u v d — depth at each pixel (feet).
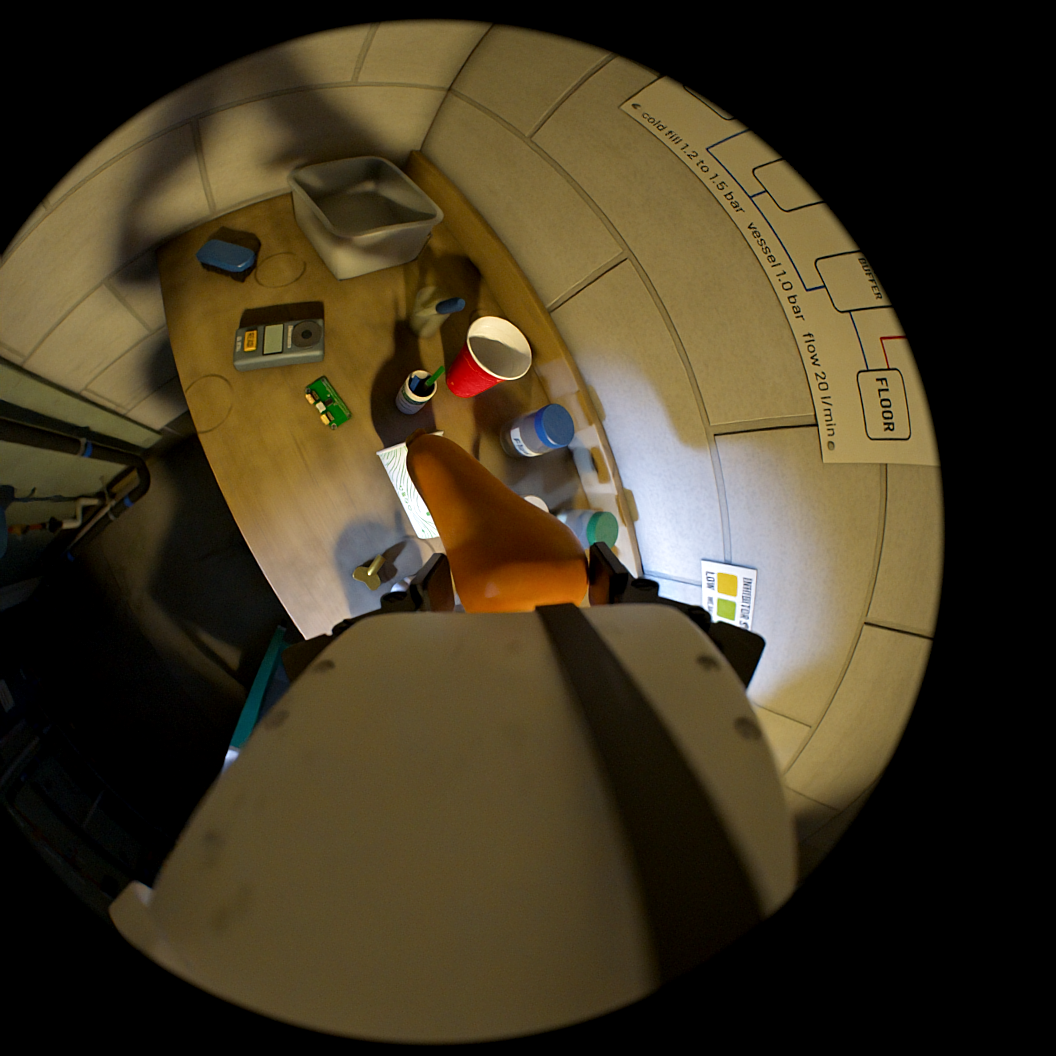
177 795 3.144
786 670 0.652
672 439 0.973
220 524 3.476
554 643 0.181
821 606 0.472
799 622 0.586
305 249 0.982
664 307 0.689
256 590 3.690
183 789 3.210
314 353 1.001
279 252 0.944
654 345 0.821
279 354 0.954
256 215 0.849
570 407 1.325
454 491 0.449
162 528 3.182
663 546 1.260
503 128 0.482
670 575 1.288
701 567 1.073
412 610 0.337
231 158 0.428
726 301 0.463
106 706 2.735
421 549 1.282
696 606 0.236
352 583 1.204
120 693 2.886
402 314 1.168
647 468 1.164
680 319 0.660
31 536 1.457
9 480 0.744
